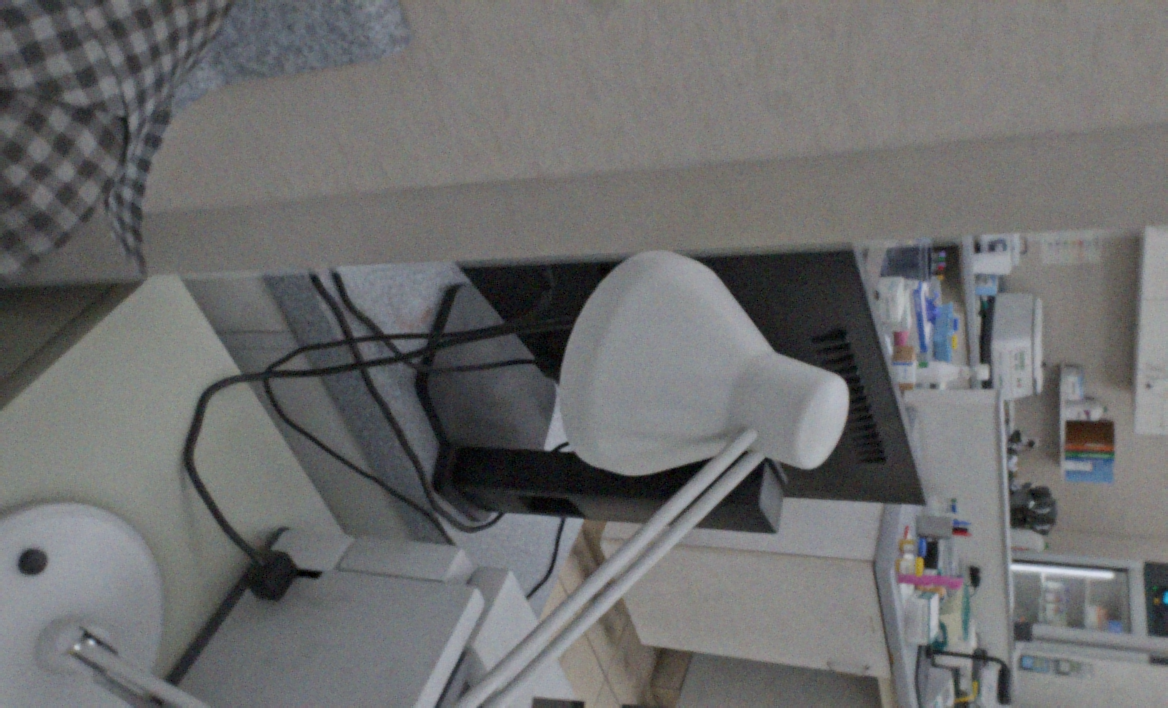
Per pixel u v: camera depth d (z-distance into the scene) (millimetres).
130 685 637
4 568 561
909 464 929
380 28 415
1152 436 5579
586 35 406
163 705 664
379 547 726
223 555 732
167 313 686
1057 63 352
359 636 662
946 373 2550
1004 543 3055
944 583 2438
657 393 518
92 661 573
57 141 327
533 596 1076
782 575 2595
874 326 734
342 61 429
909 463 927
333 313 781
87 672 575
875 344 755
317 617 687
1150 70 343
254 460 760
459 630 648
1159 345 4825
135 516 663
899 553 2523
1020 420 5816
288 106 485
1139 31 336
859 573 2485
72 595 597
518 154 457
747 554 2598
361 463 914
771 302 711
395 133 474
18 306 698
